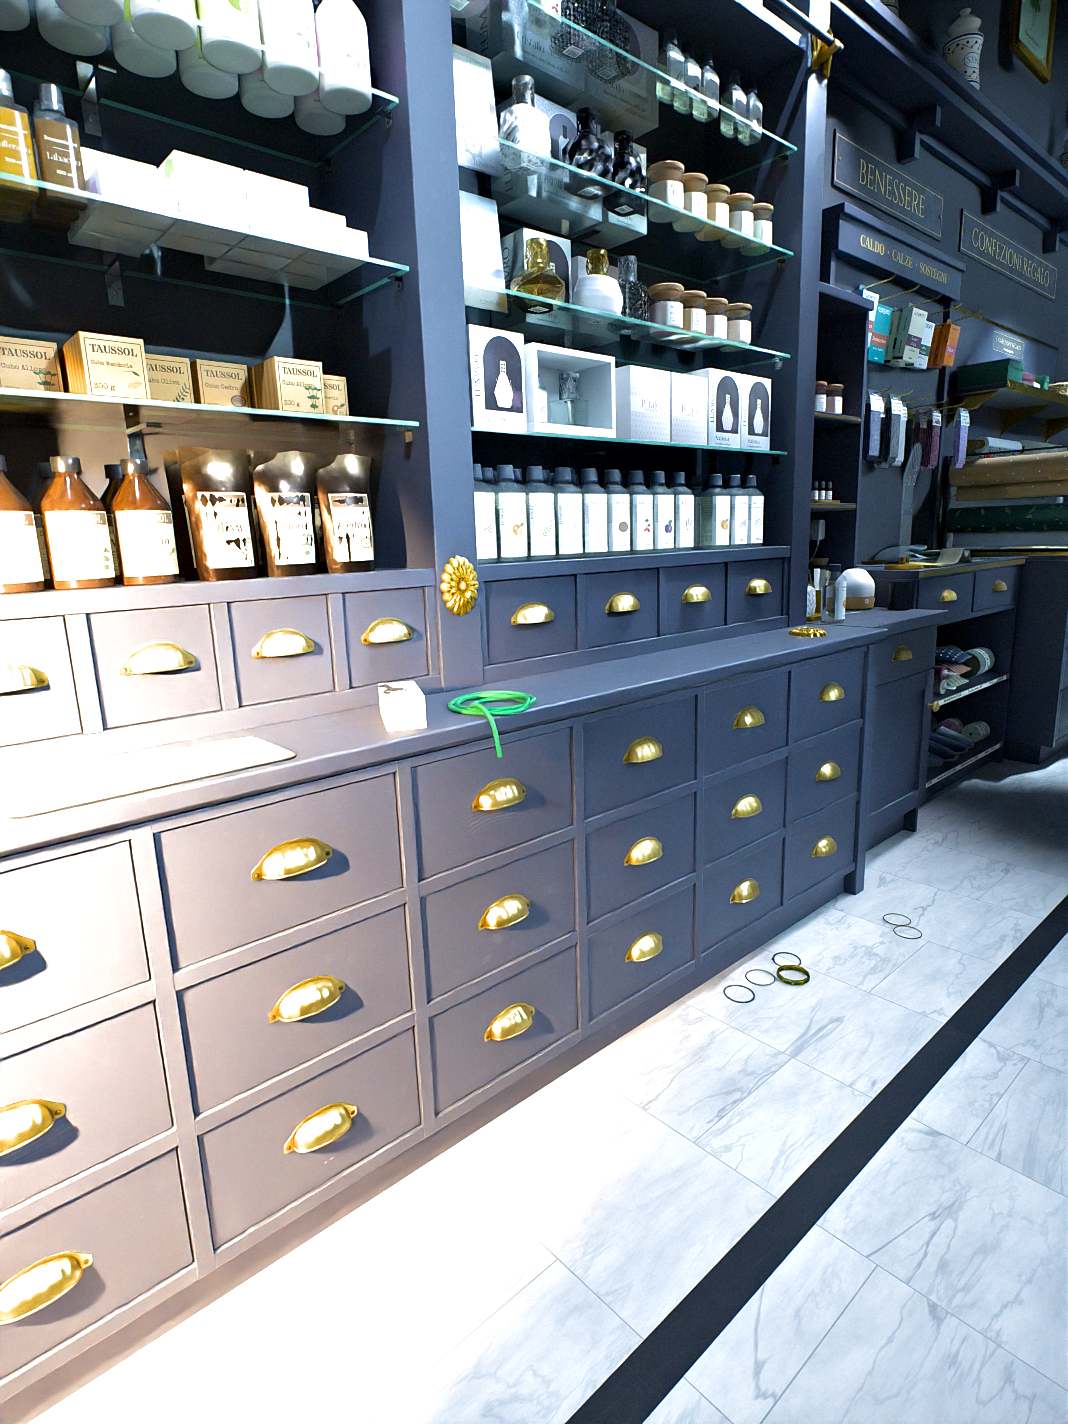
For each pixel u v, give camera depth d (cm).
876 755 243.1
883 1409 96.0
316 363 129.1
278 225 119.7
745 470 227.8
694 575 195.4
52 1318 95.7
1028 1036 164.3
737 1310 108.8
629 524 180.3
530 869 140.1
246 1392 100.4
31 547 104.6
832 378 269.4
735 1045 164.7
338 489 132.7
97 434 131.1
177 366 123.0
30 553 104.4
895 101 283.9
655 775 160.5
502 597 155.4
